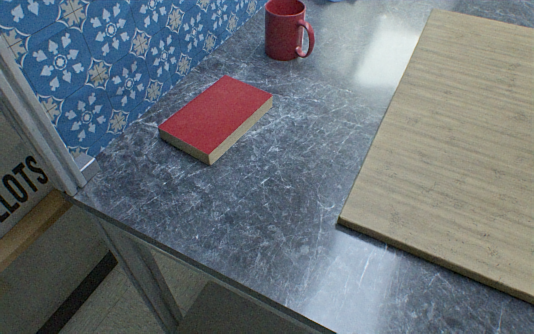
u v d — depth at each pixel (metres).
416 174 0.531
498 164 0.544
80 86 0.503
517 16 0.884
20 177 0.583
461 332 0.404
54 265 1.104
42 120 0.436
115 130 0.597
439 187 0.515
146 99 0.639
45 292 1.112
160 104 0.662
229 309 1.052
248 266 0.455
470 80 0.682
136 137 0.606
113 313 1.275
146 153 0.582
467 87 0.668
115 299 1.308
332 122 0.631
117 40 0.533
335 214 0.506
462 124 0.602
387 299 0.428
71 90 0.492
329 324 0.409
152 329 1.240
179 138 0.567
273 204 0.517
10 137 0.571
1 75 0.374
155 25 0.593
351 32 0.832
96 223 0.599
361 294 0.432
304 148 0.590
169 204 0.517
